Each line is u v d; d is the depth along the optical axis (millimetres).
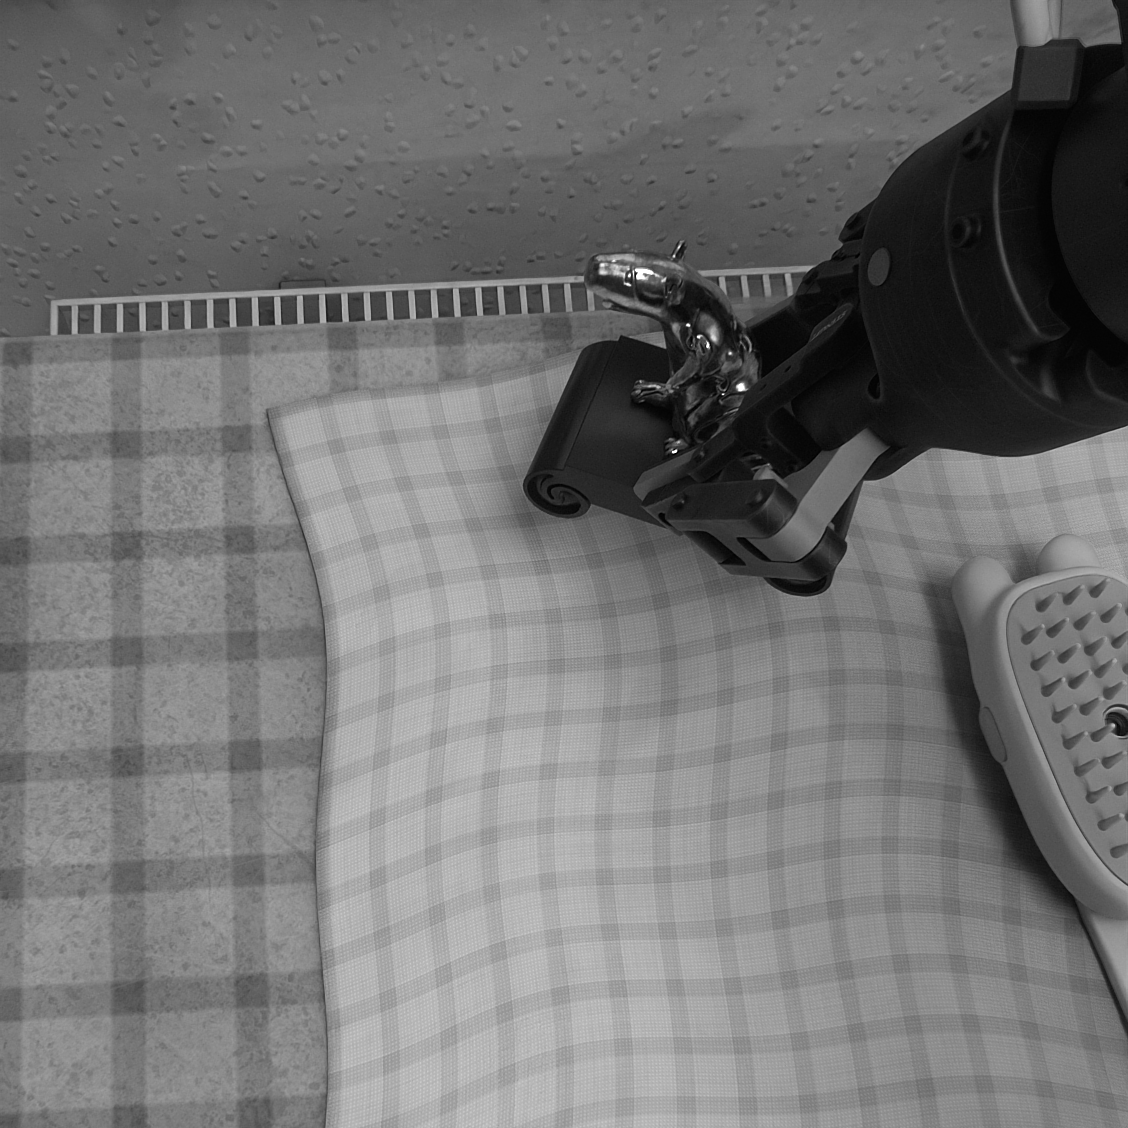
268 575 555
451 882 522
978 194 296
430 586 552
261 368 579
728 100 674
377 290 737
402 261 775
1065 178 285
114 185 705
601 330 586
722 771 535
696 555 558
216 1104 502
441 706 540
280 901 521
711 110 680
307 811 530
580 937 517
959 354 313
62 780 532
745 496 363
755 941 518
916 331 319
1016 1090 504
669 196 737
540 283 739
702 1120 500
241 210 728
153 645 547
